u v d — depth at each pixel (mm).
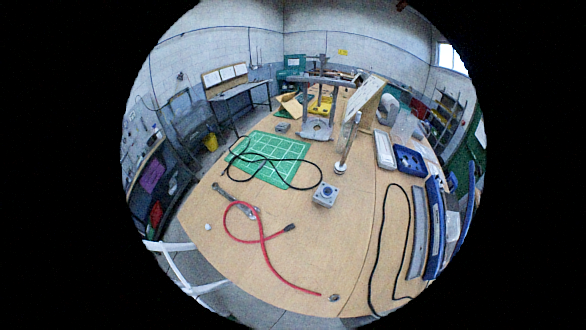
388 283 89
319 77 351
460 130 602
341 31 1899
